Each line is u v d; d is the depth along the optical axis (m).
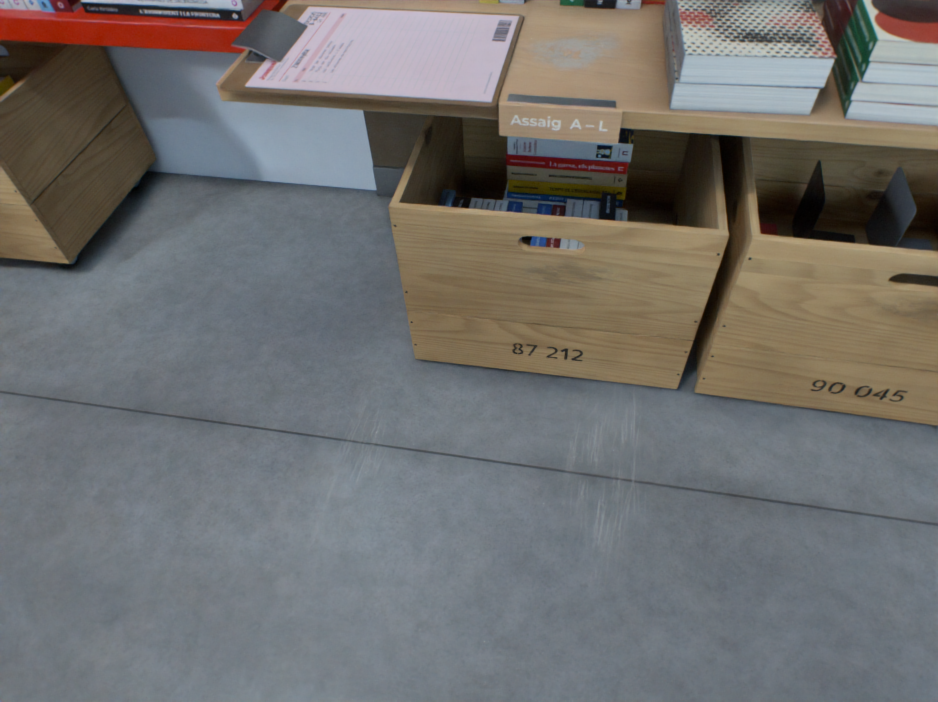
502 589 0.824
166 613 0.819
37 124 1.069
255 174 1.390
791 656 0.764
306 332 1.115
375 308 1.146
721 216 0.787
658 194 1.203
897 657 0.759
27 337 1.129
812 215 1.045
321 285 1.187
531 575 0.834
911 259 0.736
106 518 0.905
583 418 0.984
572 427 0.975
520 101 0.699
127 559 0.866
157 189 1.392
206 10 0.848
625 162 1.009
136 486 0.935
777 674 0.752
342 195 1.357
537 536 0.867
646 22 0.813
